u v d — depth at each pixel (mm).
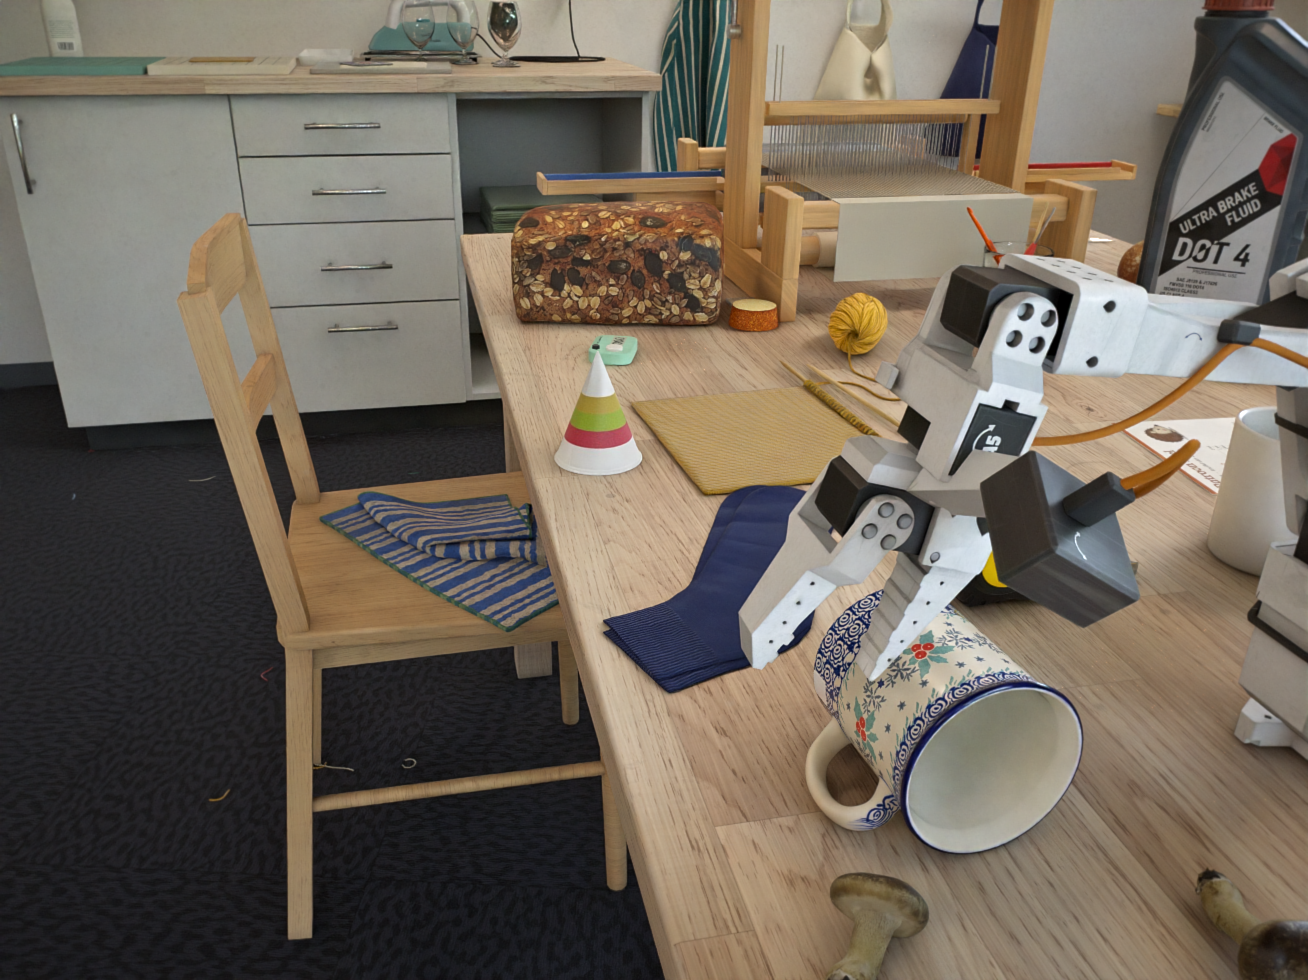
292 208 2552
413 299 2703
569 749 1711
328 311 2671
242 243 1324
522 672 1876
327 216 2577
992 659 476
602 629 650
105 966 1327
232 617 2051
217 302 1190
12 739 1717
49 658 1921
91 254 2502
